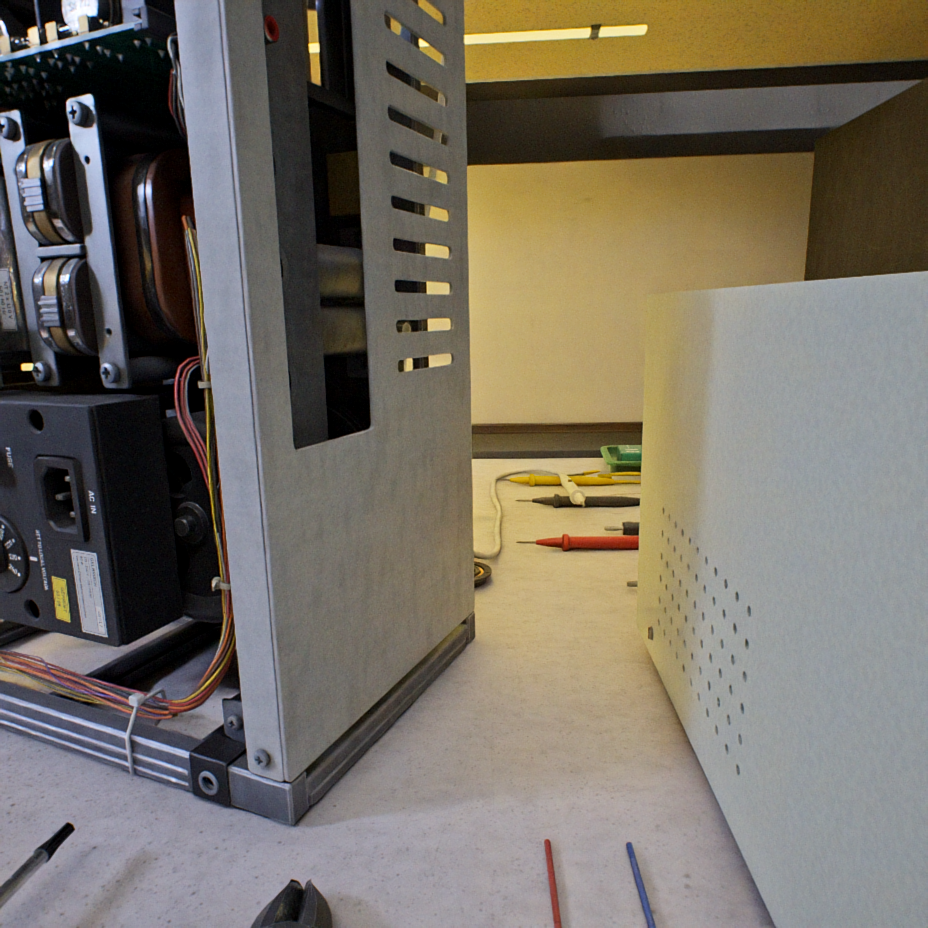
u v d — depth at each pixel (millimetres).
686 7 526
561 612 417
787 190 879
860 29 577
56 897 221
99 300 264
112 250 256
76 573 273
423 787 268
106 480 261
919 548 124
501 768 277
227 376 217
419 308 302
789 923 181
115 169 263
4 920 213
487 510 631
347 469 261
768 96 931
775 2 521
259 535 225
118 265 267
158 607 287
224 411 221
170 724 313
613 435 921
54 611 285
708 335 241
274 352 220
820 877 163
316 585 249
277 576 229
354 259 307
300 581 240
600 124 953
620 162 886
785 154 870
